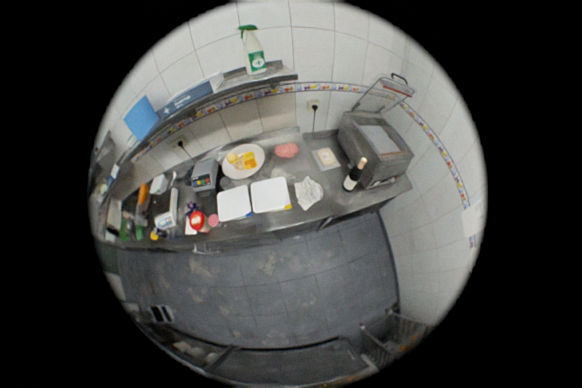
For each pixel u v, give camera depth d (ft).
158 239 2.270
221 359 1.403
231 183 2.477
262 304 3.900
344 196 2.785
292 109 2.739
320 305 3.764
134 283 3.241
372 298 3.553
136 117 0.834
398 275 3.490
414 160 2.544
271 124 3.015
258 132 3.139
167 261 4.541
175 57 0.712
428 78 0.744
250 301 3.955
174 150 2.516
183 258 4.685
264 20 0.693
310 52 1.477
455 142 0.909
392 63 1.330
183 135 2.379
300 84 2.168
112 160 1.282
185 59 0.895
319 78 2.062
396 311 2.661
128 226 2.250
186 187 2.865
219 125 2.602
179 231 2.368
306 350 2.361
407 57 0.840
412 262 2.811
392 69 1.511
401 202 3.465
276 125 3.077
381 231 4.766
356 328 2.975
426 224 2.339
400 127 2.666
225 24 0.557
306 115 2.963
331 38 1.125
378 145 2.435
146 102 0.895
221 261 4.690
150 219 2.527
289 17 0.673
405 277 3.033
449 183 1.398
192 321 3.142
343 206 2.692
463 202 0.928
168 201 2.375
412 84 1.398
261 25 0.798
